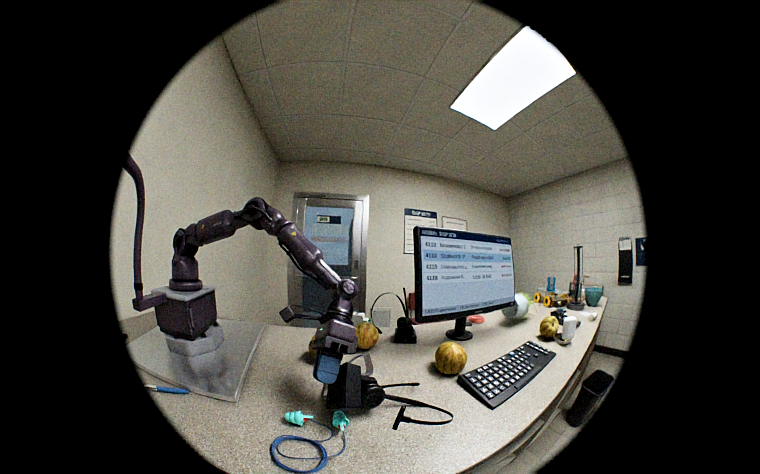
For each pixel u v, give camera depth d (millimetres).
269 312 1918
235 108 724
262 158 1481
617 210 575
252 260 1561
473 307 537
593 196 989
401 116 1311
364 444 166
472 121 1207
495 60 457
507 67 467
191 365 186
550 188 1809
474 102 951
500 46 318
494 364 351
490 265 585
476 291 550
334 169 2166
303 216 2064
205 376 186
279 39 357
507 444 102
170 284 234
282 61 566
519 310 601
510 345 461
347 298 343
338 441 167
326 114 1263
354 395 217
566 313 580
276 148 1696
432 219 2440
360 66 752
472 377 319
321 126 1433
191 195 595
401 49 587
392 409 261
